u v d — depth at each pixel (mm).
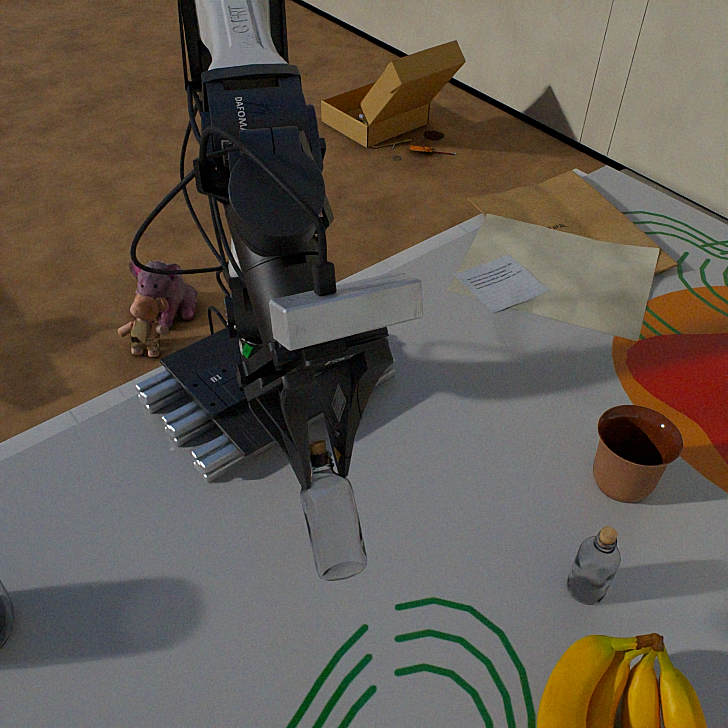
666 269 1156
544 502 850
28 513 826
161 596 758
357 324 443
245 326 825
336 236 2716
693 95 2703
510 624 743
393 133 3250
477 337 1049
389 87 2912
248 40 580
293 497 848
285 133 452
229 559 790
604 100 3012
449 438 915
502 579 779
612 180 1364
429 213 2836
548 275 1141
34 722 668
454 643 728
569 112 3175
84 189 2912
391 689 695
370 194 2925
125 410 938
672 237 1236
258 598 758
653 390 981
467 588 771
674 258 1194
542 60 3177
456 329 1060
